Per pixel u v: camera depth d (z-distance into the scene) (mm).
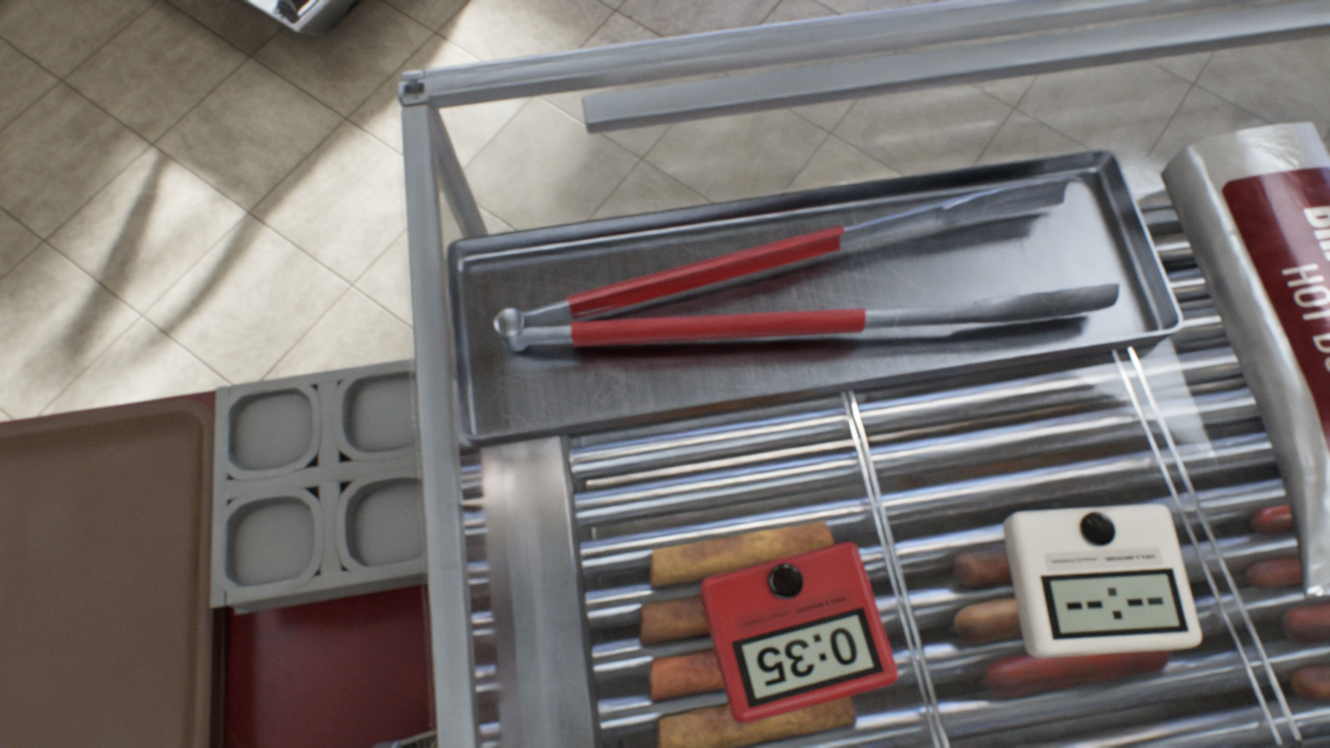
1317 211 450
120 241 2058
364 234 2066
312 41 2268
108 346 1963
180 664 881
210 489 925
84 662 881
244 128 2171
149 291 2012
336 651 910
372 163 2136
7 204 2092
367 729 884
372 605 927
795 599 406
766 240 494
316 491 886
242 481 877
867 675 394
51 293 2009
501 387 462
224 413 901
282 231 2069
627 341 456
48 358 1952
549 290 482
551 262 488
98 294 2009
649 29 2285
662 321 448
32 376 1937
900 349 470
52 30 2278
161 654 884
